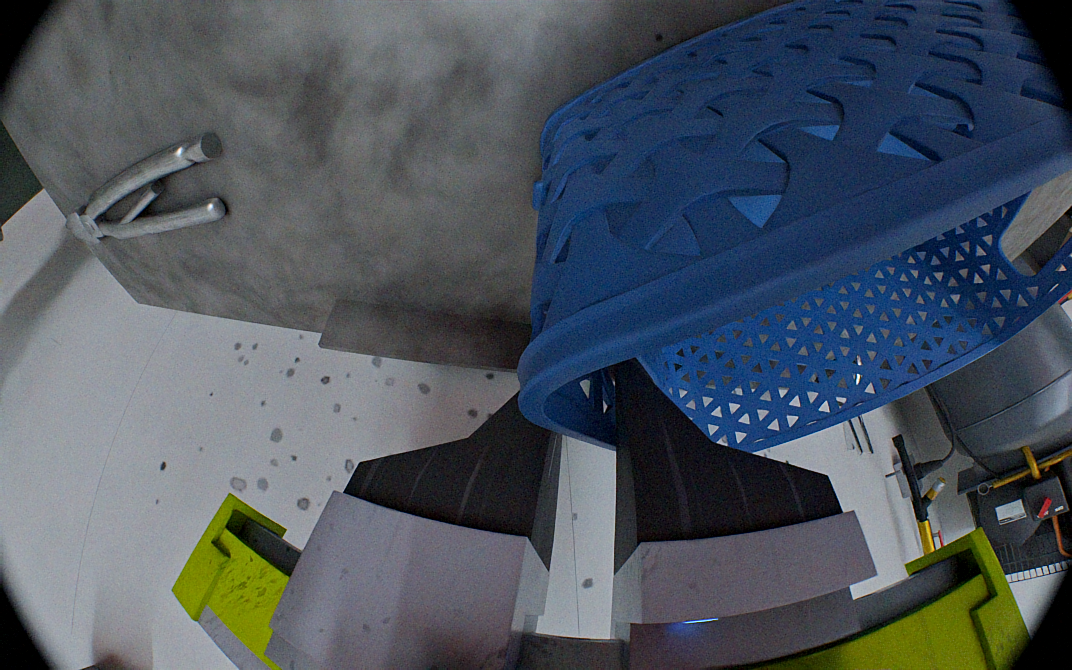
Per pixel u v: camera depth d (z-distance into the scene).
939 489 0.221
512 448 0.054
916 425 0.584
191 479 0.128
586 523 0.215
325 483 0.174
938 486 0.225
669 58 0.070
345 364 0.232
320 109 0.084
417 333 0.189
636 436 0.053
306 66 0.068
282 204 0.117
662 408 0.060
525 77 0.086
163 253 0.118
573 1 0.062
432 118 0.097
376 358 0.245
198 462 0.137
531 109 0.098
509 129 0.105
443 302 0.196
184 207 0.093
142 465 0.109
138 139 0.056
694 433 0.051
